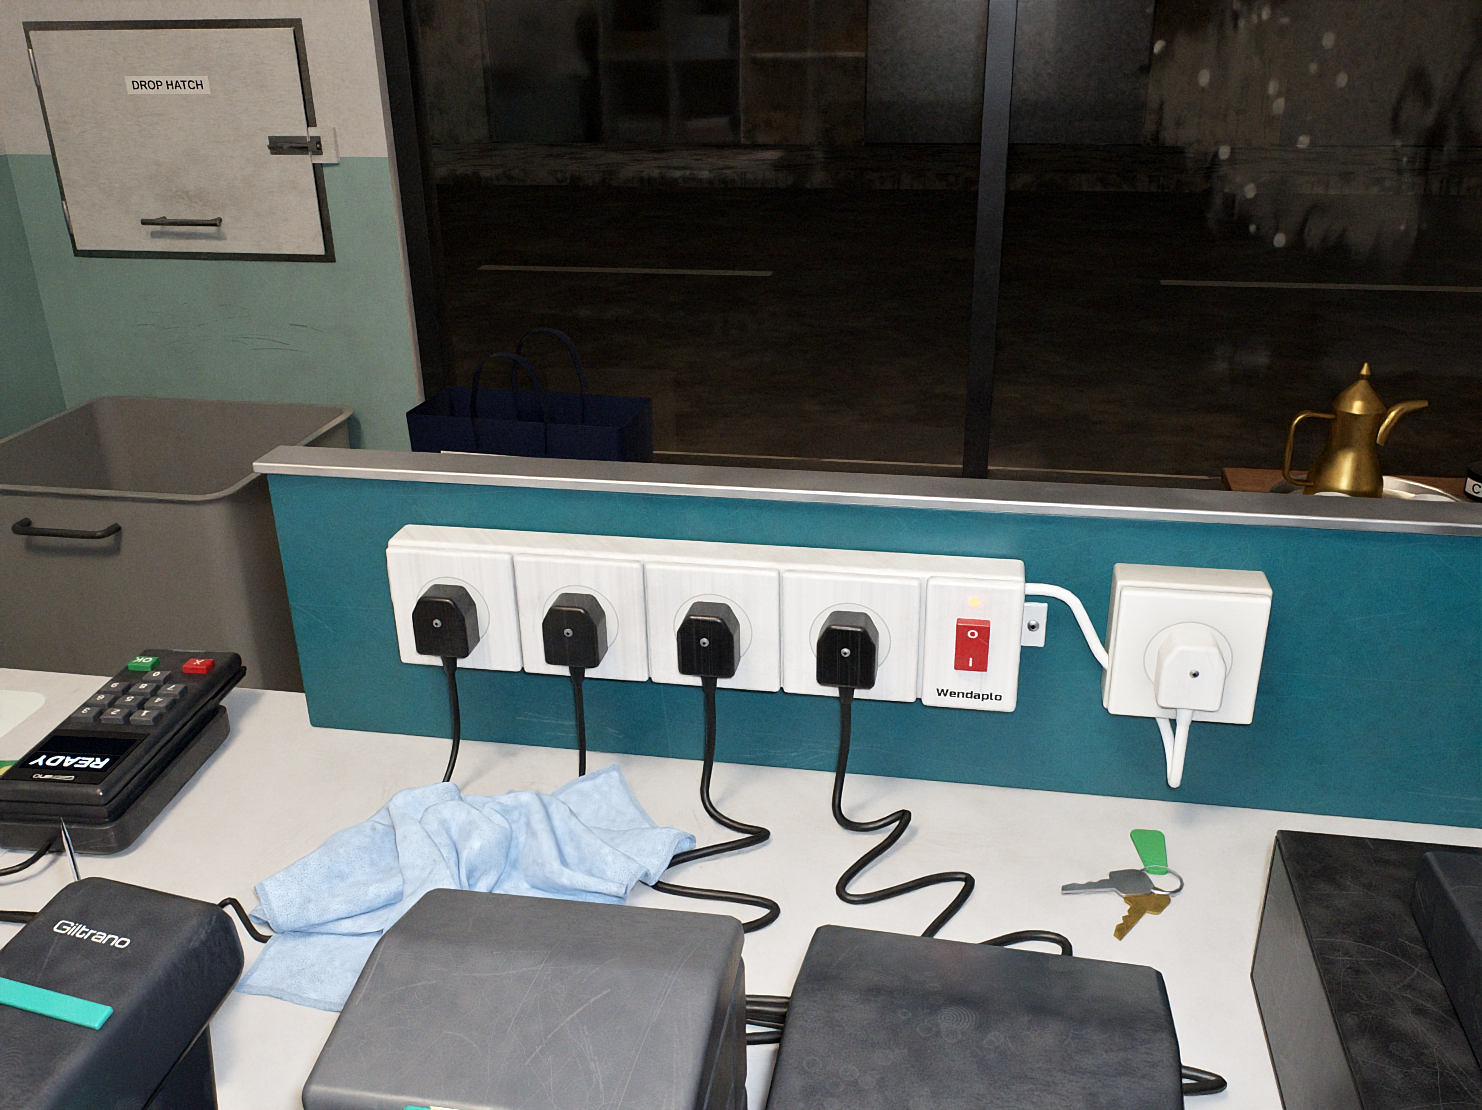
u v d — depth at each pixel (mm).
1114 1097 452
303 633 915
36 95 2326
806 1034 480
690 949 524
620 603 813
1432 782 807
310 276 2371
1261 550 767
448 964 514
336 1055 480
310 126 2254
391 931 533
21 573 2141
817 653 775
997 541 795
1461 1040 521
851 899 754
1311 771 819
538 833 758
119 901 466
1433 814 816
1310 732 808
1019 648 778
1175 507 763
